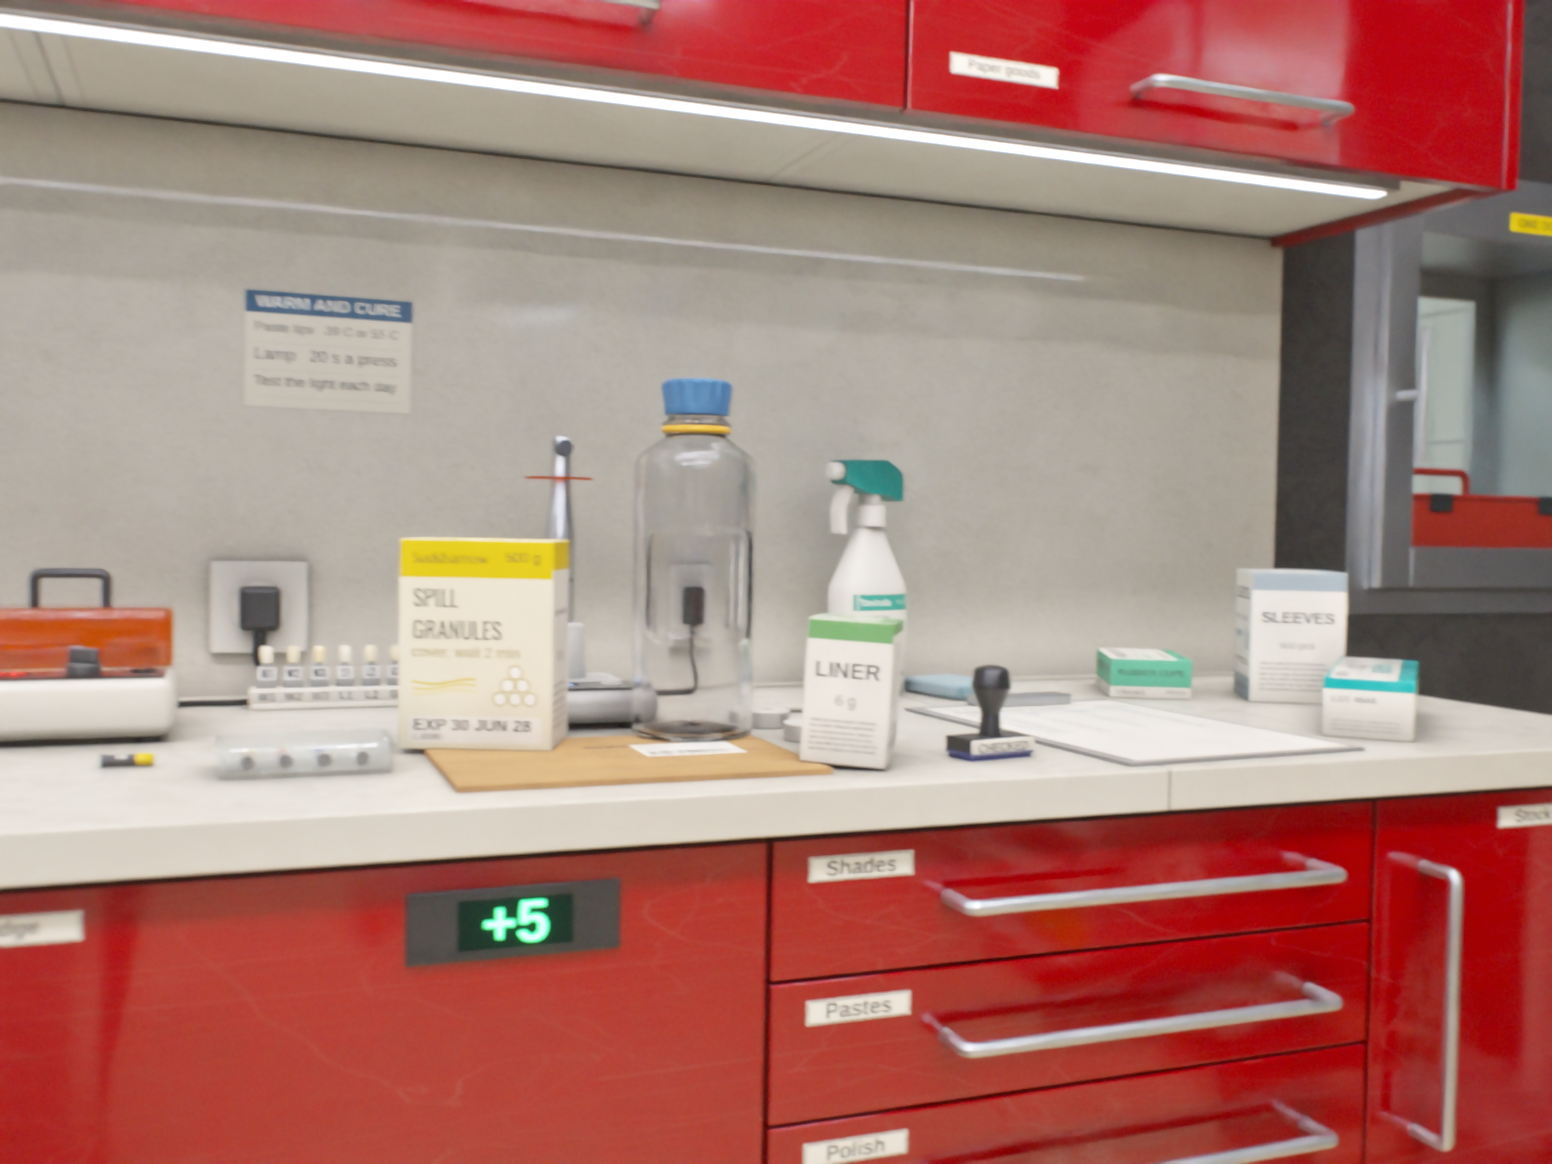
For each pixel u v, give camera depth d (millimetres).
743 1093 921
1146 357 1640
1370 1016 1108
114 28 997
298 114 1249
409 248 1342
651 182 1424
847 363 1507
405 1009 842
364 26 1005
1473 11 1367
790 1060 932
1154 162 1308
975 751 1030
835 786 926
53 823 775
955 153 1340
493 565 1014
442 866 847
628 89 1124
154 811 810
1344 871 1050
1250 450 1698
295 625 1309
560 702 1054
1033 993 997
